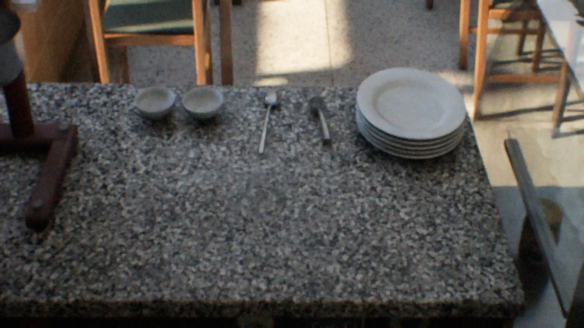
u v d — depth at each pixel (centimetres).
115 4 290.0
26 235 123.9
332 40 373.8
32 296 114.5
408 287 118.8
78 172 135.9
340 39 374.8
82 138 143.2
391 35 379.6
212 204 131.1
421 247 125.4
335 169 139.4
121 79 341.3
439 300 117.1
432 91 150.8
